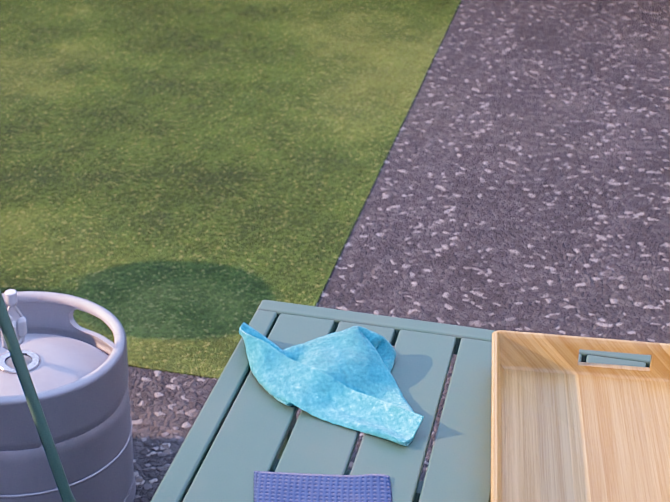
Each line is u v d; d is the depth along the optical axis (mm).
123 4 5593
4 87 4655
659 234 3782
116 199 3859
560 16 5666
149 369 3049
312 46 5179
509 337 1677
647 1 5919
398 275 3504
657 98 4794
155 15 5470
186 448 1522
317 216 3803
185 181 3990
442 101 4689
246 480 1474
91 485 2396
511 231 3766
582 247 3690
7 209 3774
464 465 1513
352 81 4835
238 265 3517
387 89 4772
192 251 3580
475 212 3871
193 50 5086
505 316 3327
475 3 5798
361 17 5544
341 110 4567
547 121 4550
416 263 3569
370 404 1592
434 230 3755
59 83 4710
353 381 1630
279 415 1591
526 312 3349
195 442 1534
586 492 1464
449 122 4509
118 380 2394
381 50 5165
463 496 1462
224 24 5393
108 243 3606
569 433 1565
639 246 3708
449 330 1783
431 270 3536
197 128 4374
